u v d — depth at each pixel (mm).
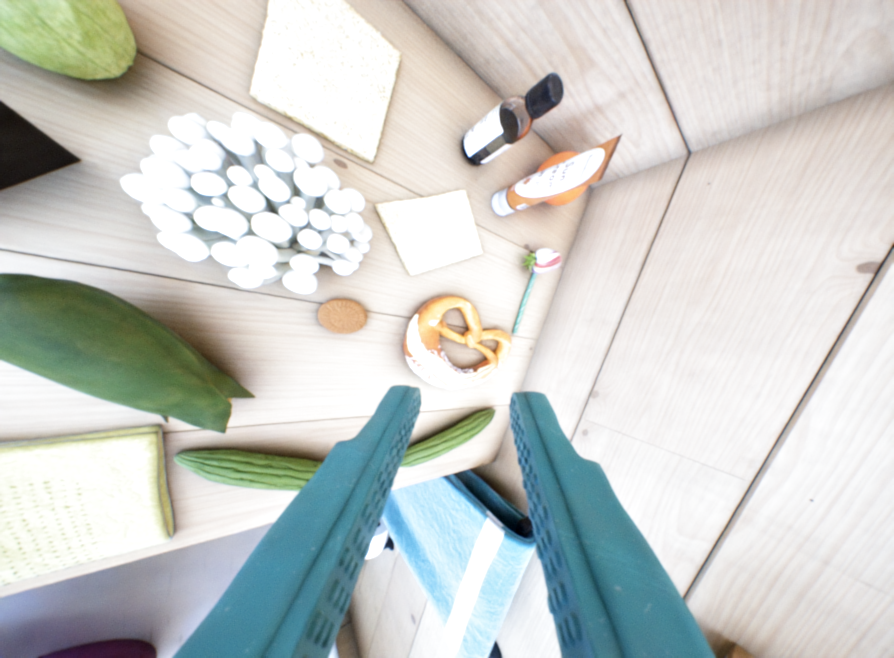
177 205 122
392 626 726
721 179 275
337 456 57
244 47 162
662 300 305
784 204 238
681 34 193
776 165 244
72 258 151
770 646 218
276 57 167
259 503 259
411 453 326
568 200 308
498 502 409
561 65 227
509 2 190
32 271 145
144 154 154
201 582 275
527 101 197
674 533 274
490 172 285
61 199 143
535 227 350
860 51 187
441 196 257
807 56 194
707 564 253
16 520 166
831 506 202
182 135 123
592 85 240
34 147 123
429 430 361
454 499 430
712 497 254
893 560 181
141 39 141
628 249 341
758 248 248
